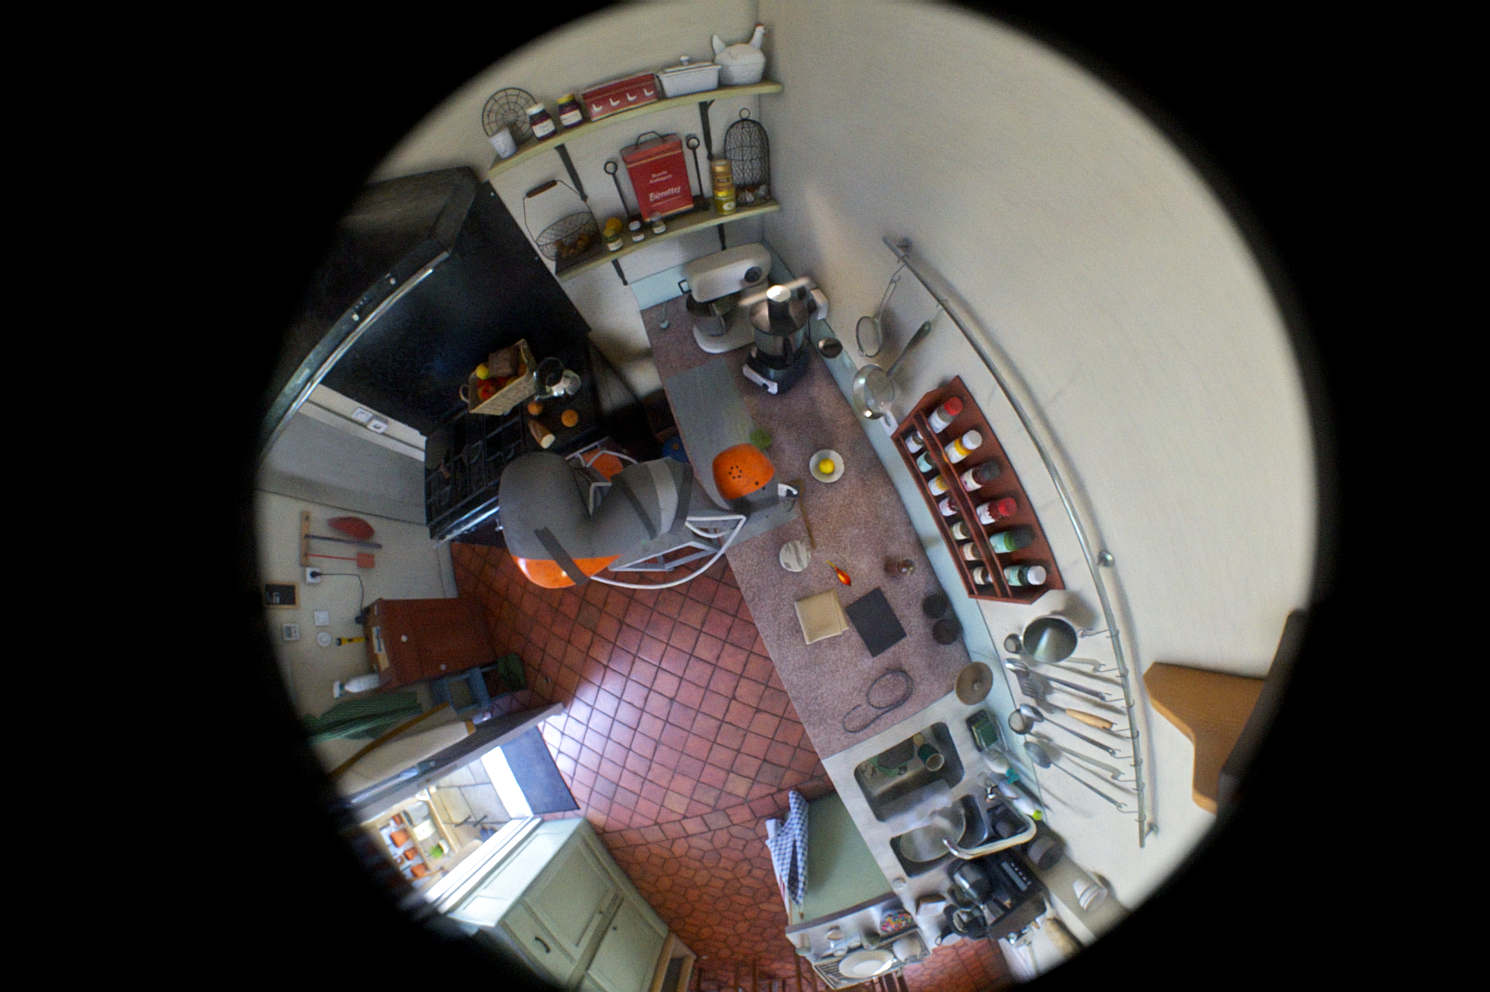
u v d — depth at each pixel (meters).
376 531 1.165
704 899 1.306
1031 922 0.411
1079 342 0.301
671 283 1.157
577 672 1.668
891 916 0.652
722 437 1.089
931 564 1.014
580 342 1.123
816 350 1.181
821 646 0.951
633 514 0.459
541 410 1.025
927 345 0.610
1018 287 0.346
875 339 0.755
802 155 0.585
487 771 1.427
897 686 0.926
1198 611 0.223
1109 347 0.264
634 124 0.508
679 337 1.184
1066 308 0.294
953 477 0.649
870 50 0.235
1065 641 0.449
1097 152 0.139
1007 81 0.150
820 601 0.976
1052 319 0.323
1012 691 0.749
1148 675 0.286
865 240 0.600
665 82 0.366
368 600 0.983
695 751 1.596
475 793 1.359
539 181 0.530
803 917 0.734
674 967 0.992
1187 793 0.198
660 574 1.825
